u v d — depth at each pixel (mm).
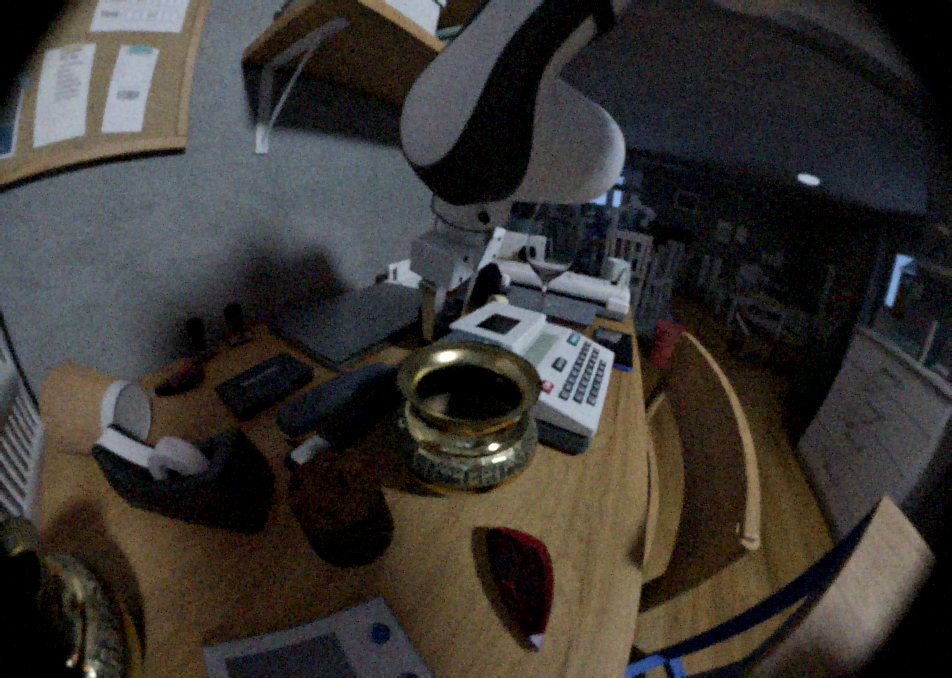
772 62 708
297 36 235
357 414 275
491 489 171
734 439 189
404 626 112
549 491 217
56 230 105
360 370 274
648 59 1388
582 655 94
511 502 206
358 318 460
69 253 132
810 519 578
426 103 120
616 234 2257
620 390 360
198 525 130
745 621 195
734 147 2332
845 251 2112
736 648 288
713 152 2820
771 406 1421
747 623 189
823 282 2730
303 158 451
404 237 809
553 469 239
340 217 585
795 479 813
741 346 2075
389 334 418
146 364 274
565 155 147
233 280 401
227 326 408
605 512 194
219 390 254
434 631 112
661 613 494
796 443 1042
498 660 96
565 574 148
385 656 85
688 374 360
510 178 141
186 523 126
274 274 477
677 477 999
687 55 1136
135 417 163
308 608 109
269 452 217
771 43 569
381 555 155
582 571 149
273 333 429
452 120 116
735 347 2183
